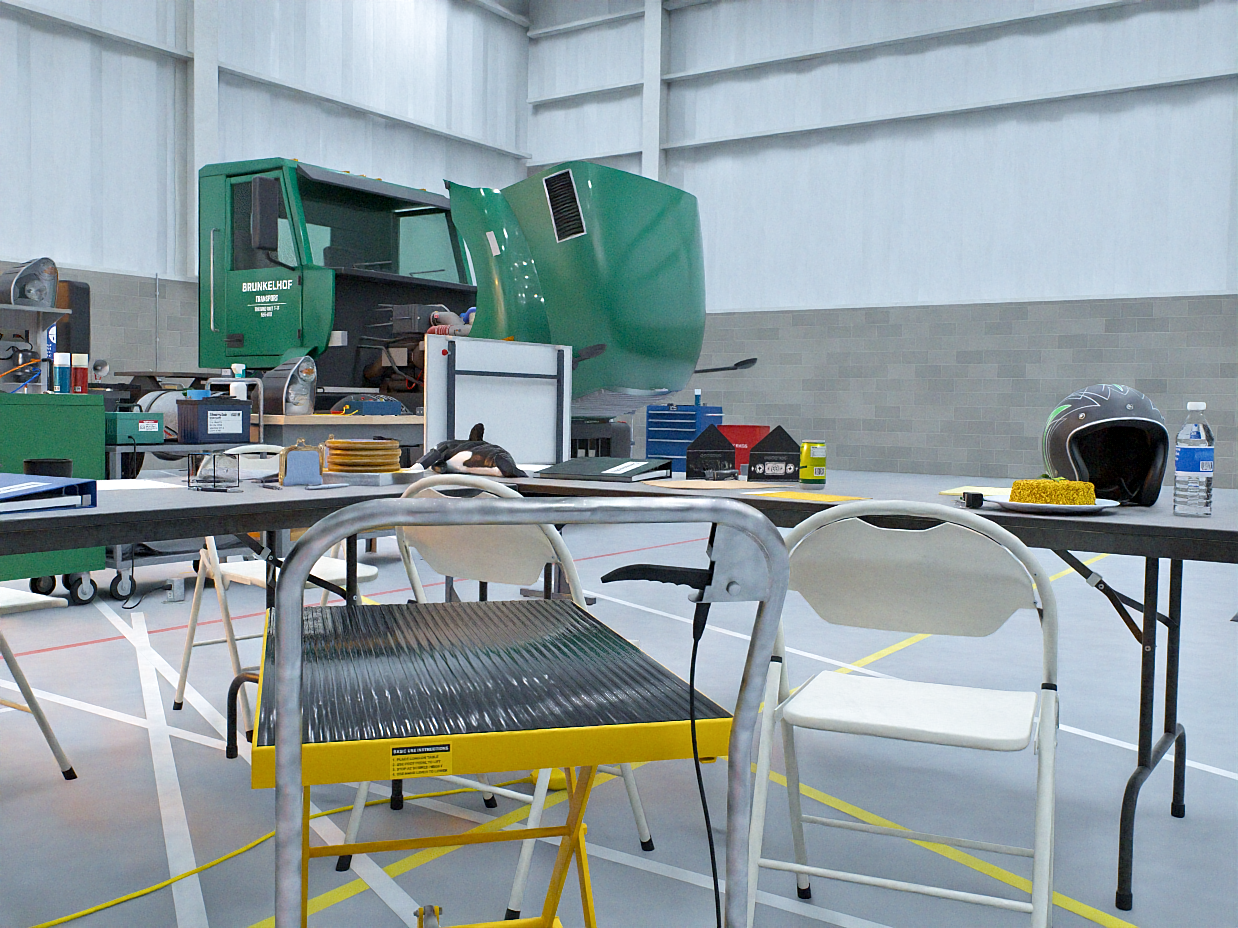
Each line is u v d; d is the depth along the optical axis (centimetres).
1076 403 250.4
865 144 1775.3
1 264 1343.6
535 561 221.4
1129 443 258.9
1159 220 1544.7
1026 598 176.0
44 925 204.7
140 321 1492.9
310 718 110.8
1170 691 256.4
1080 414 247.4
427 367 480.9
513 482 295.2
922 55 1721.4
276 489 256.1
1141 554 213.8
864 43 1747.6
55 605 283.7
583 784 150.8
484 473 321.1
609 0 2033.1
